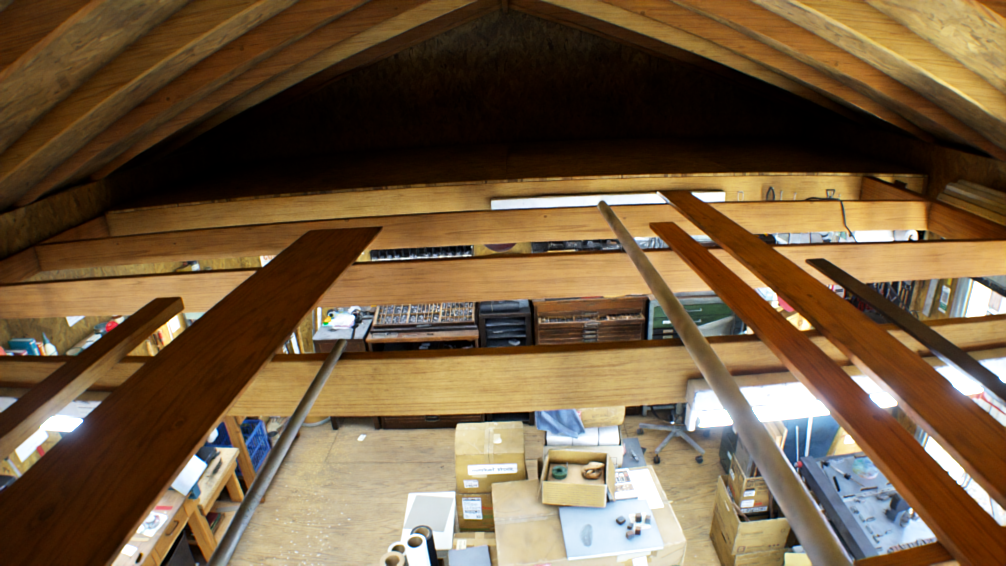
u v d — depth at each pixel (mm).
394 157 3861
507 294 1706
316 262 1678
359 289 1700
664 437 4285
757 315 1155
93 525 626
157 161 3404
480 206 2845
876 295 1231
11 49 886
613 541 2246
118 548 595
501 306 4170
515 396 1130
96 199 2804
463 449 2791
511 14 3946
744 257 1514
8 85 1153
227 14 1426
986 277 2286
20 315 1740
